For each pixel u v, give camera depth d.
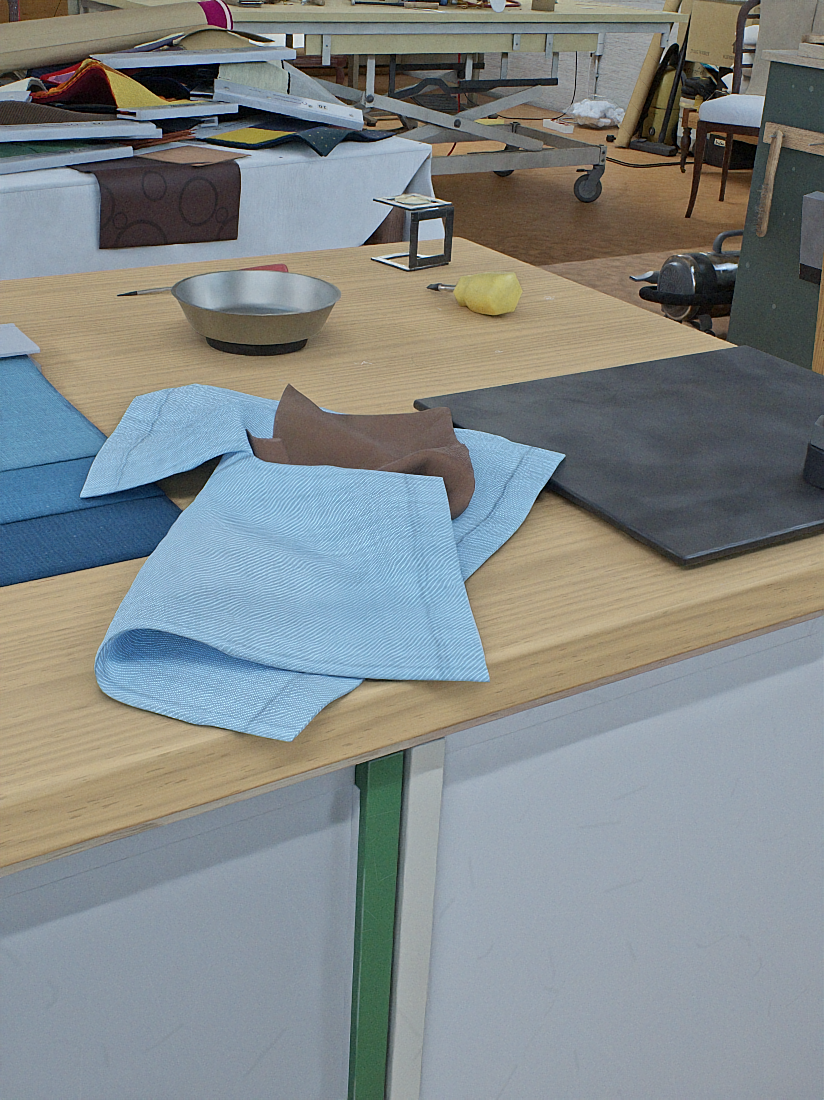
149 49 2.602
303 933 0.608
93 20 2.764
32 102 2.546
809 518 0.677
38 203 2.249
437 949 0.665
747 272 3.615
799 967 0.877
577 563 0.640
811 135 3.329
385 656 0.542
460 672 0.539
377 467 0.699
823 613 0.708
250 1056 0.622
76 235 2.308
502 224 5.481
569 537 0.666
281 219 2.599
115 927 0.547
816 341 1.571
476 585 0.614
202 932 0.574
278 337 0.884
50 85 2.702
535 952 0.711
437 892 0.648
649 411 0.810
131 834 0.516
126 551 0.624
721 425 0.794
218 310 0.950
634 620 0.596
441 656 0.547
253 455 0.654
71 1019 0.554
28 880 0.511
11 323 0.879
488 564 0.634
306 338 0.902
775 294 3.546
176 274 1.078
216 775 0.501
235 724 0.497
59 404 0.786
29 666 0.531
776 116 3.427
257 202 2.540
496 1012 0.714
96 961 0.548
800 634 0.722
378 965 0.627
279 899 0.591
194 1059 0.603
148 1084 0.593
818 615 0.707
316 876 0.598
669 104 7.256
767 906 0.823
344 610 0.572
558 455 0.729
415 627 0.565
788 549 0.666
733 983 0.838
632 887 0.736
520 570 0.630
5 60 2.654
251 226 2.552
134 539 0.636
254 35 2.736
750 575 0.638
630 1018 0.789
